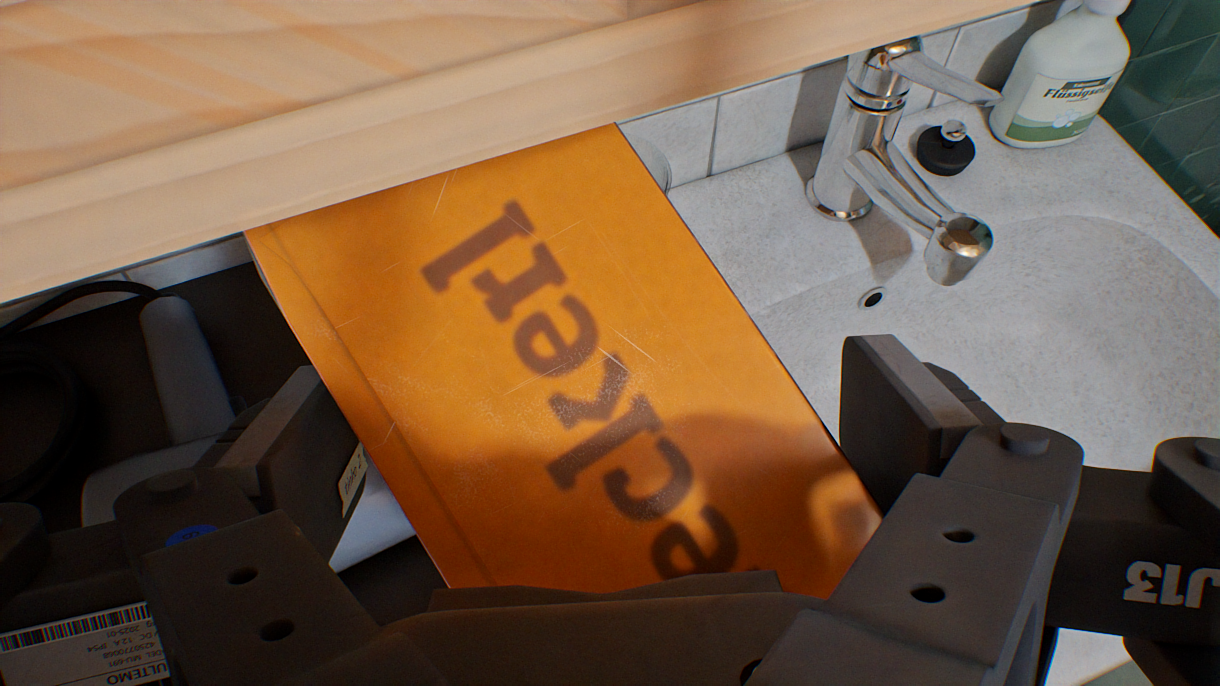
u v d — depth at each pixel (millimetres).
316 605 67
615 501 117
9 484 461
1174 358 675
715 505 117
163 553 74
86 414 499
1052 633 96
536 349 120
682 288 120
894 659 54
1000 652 58
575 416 118
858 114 579
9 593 85
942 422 105
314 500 118
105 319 546
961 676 53
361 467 140
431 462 118
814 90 657
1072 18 625
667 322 119
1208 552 88
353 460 136
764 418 118
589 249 121
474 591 79
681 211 666
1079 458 93
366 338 120
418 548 470
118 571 90
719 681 65
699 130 643
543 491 118
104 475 398
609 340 119
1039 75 641
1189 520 87
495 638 71
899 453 115
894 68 537
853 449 137
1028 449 94
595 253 121
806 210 667
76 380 497
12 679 89
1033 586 69
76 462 494
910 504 76
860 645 56
